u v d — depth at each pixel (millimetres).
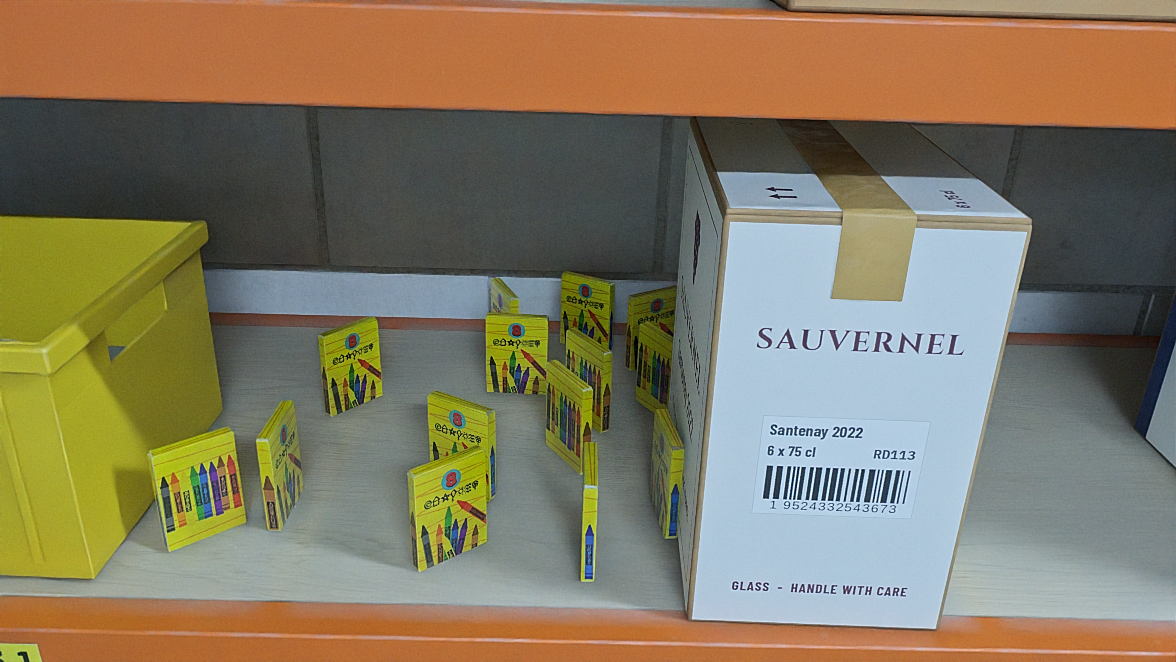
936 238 630
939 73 565
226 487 846
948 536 727
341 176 1242
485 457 819
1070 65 563
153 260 860
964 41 558
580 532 873
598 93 570
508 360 1090
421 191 1251
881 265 638
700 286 752
